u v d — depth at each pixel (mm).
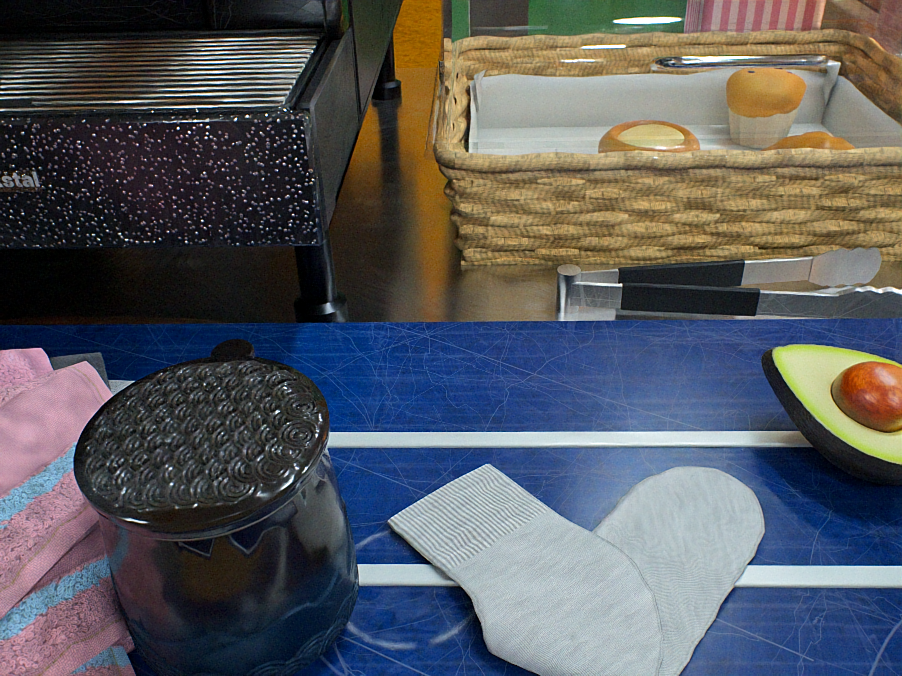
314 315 571
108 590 331
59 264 669
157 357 524
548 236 628
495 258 648
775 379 429
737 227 623
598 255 644
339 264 657
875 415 394
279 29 567
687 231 627
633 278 592
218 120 433
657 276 592
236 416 305
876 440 393
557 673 325
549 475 428
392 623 357
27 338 545
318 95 455
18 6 564
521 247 635
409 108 949
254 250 680
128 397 317
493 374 500
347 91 550
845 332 525
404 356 517
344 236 695
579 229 627
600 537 387
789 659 337
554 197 611
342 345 529
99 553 335
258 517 280
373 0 671
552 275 634
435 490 421
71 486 337
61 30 575
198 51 534
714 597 359
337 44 531
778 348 438
